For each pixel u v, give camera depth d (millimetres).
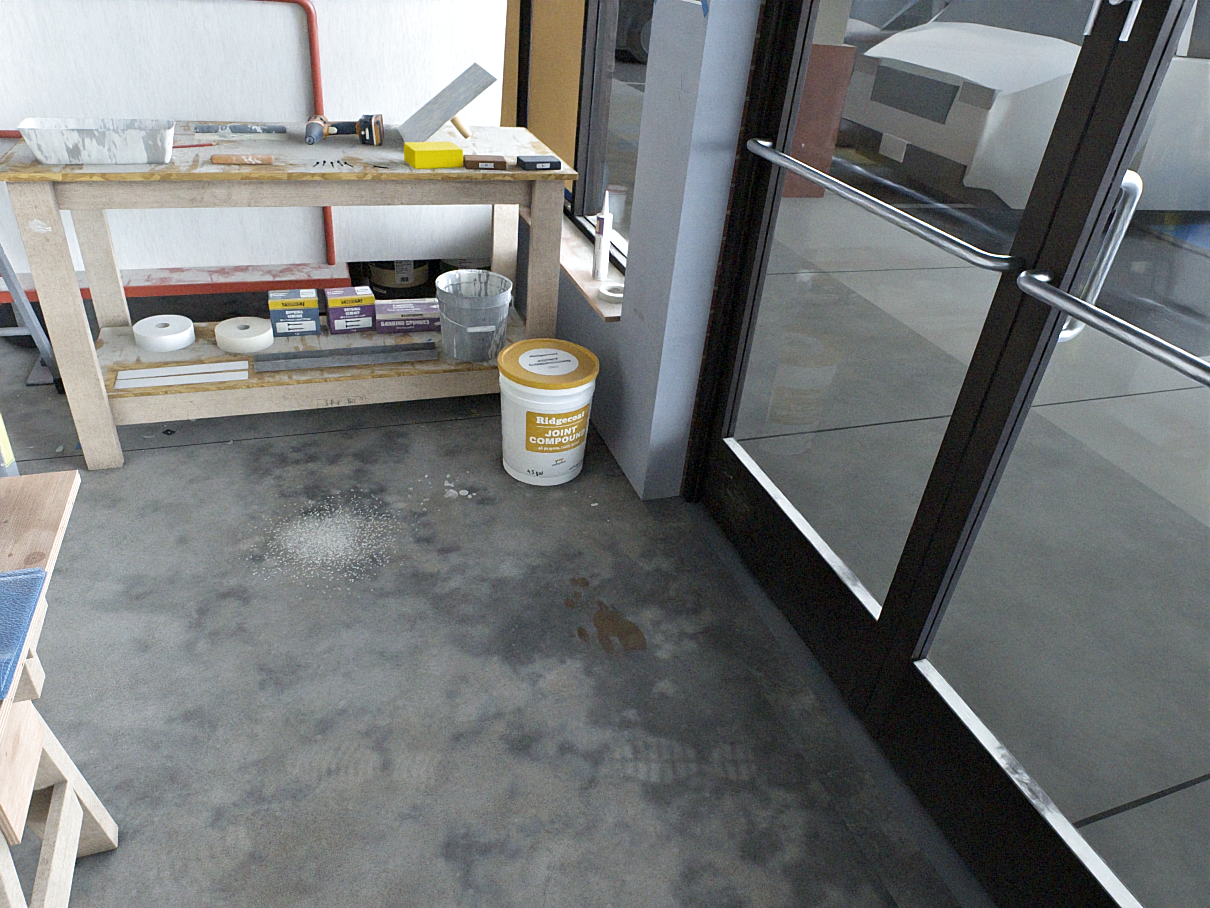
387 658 1865
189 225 2976
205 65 2665
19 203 1952
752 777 1684
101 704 1685
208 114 2761
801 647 2012
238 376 2457
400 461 2544
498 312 2624
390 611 1992
